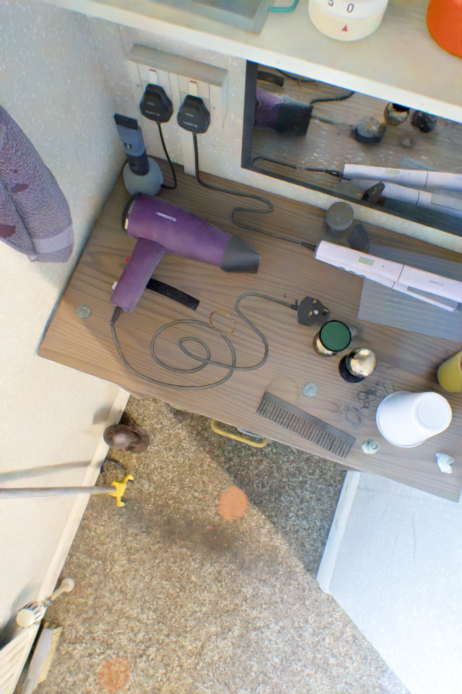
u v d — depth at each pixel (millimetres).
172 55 646
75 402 1105
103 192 877
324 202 864
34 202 520
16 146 448
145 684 1338
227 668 1348
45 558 1270
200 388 787
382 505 1116
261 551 1423
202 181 884
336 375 798
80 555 1419
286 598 1392
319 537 1433
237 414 783
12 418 820
